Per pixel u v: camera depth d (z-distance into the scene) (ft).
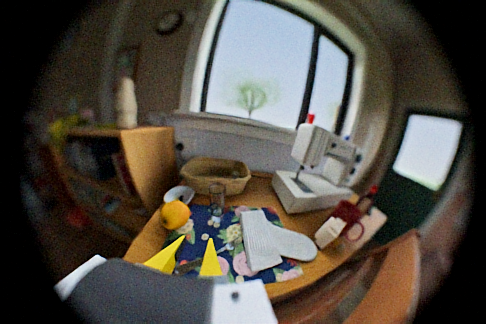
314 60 1.342
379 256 0.319
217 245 0.521
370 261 0.348
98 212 0.741
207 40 0.909
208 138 1.517
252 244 0.539
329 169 1.282
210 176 1.290
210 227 0.635
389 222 1.740
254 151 1.732
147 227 0.448
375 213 0.926
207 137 1.508
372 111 1.739
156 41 0.671
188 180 0.847
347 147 0.872
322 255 0.495
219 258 0.446
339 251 0.501
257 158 1.795
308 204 0.879
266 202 1.044
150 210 0.887
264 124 1.410
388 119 1.985
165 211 0.458
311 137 0.784
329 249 0.534
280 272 0.405
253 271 0.405
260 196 1.130
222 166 1.427
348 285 0.256
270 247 0.527
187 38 0.793
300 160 0.909
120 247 1.001
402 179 1.593
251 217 0.750
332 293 0.265
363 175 2.888
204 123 1.376
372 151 2.430
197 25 0.694
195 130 1.429
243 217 0.733
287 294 1.171
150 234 0.418
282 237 0.628
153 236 0.417
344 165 1.037
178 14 0.507
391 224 1.632
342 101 1.852
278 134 1.626
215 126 1.423
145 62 0.780
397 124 1.741
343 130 2.053
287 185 0.977
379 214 0.892
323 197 0.888
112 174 0.871
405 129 1.448
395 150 1.938
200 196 0.919
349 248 0.506
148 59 0.774
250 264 0.429
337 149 0.855
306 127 0.848
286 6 0.748
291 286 0.325
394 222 1.541
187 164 1.012
